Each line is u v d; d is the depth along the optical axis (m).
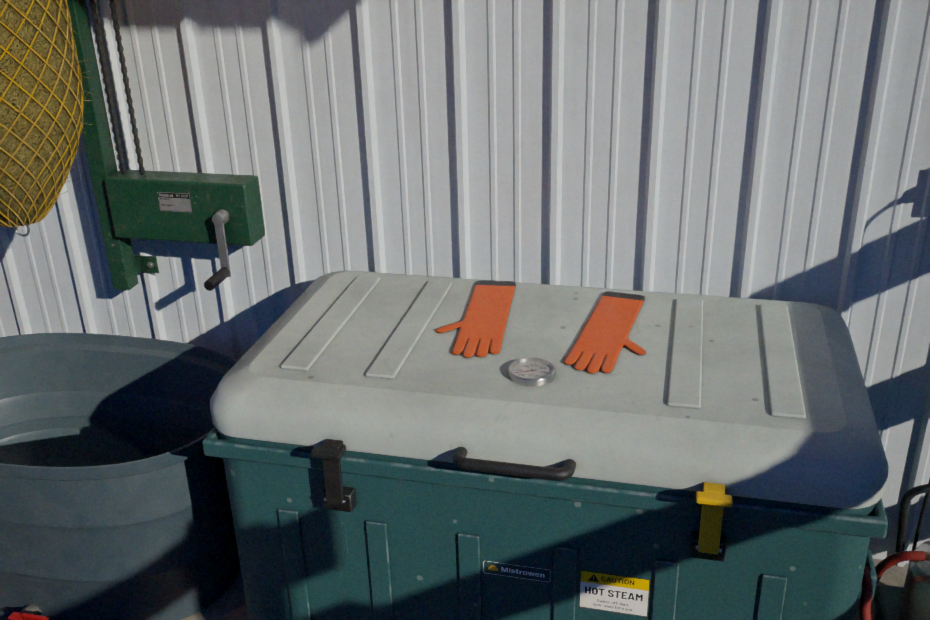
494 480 1.736
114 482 2.078
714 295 2.264
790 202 2.125
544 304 2.121
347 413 1.773
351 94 2.275
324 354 1.933
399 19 2.171
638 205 2.217
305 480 1.858
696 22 2.015
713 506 1.610
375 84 2.250
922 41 1.927
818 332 1.954
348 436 1.776
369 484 1.822
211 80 2.349
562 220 2.278
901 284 2.144
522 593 1.843
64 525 2.125
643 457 1.643
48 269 2.723
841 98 2.010
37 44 1.887
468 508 1.788
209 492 2.223
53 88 1.933
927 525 2.381
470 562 1.835
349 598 1.962
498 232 2.332
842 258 2.152
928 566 2.033
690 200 2.181
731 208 2.166
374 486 1.821
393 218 2.386
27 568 2.214
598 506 1.714
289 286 2.547
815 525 1.611
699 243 2.219
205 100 2.376
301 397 1.806
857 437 1.611
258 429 1.822
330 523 1.889
